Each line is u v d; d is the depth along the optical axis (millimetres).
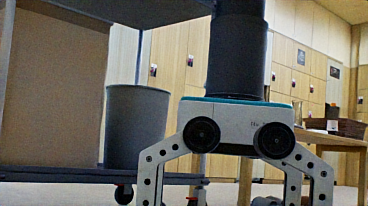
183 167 3971
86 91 1363
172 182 1515
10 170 1116
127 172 1378
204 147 991
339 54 6172
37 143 1249
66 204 1811
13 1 1135
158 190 1293
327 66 5919
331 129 2598
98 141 1402
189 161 4026
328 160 5918
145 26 1981
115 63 3448
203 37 4173
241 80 1111
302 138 2575
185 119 1076
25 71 1226
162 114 1660
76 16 1337
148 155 1028
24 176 1141
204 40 4183
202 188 1638
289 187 1272
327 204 995
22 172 1140
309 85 5579
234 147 1068
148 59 3688
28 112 1229
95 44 1385
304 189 4490
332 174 1001
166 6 1688
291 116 1070
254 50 1126
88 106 1368
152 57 3719
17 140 1207
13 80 1197
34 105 1242
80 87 1348
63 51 1306
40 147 1255
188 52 4028
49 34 1275
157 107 1635
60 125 1300
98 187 2720
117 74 3461
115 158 1611
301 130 2227
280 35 5123
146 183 1030
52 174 1198
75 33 1334
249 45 1122
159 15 1806
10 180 1116
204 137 992
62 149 1304
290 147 983
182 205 2131
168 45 3851
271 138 985
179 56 3946
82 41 1352
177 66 3927
